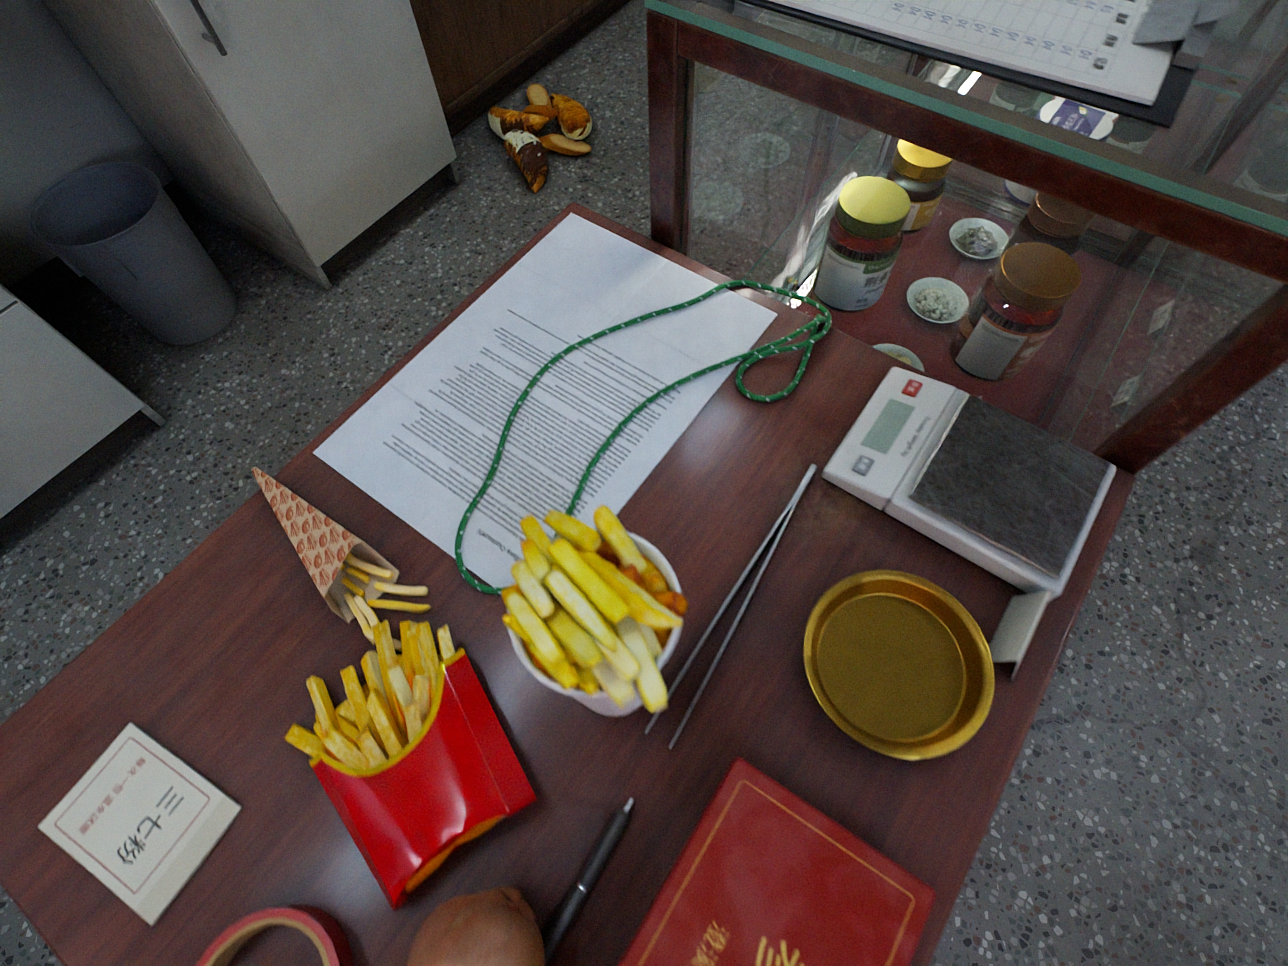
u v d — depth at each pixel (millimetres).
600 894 413
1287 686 1180
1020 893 1047
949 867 414
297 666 486
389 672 452
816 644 475
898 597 493
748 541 521
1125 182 395
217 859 429
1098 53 428
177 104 1371
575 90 2071
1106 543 512
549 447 566
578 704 468
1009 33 443
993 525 485
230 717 470
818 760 446
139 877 422
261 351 1614
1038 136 404
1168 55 425
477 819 395
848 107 461
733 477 548
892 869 372
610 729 459
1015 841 1080
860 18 456
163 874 423
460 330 630
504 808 401
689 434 569
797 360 603
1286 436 1418
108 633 502
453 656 457
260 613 506
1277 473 1377
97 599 1325
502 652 486
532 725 462
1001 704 459
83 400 1332
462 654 461
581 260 669
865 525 525
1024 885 1051
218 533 539
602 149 1932
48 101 1487
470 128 1997
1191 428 486
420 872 397
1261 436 1419
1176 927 1021
